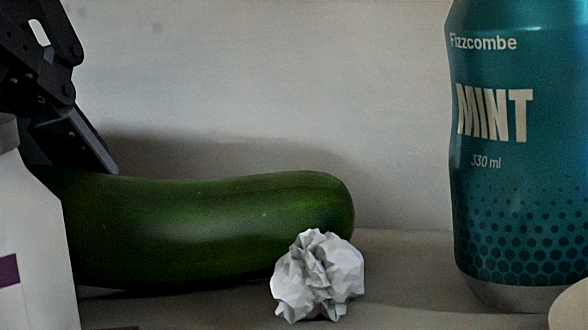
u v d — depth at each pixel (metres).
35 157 0.504
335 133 0.539
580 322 0.310
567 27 0.361
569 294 0.332
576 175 0.371
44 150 0.470
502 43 0.368
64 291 0.342
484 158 0.386
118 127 0.595
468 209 0.392
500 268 0.386
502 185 0.381
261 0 0.539
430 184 0.524
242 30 0.548
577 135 0.369
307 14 0.531
